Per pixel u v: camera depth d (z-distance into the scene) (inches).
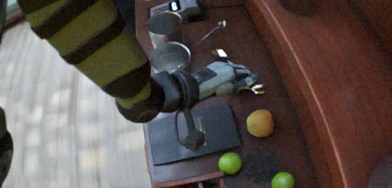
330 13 10.30
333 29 9.69
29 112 65.41
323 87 8.11
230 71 15.06
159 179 21.35
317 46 9.13
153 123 23.62
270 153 21.93
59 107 65.95
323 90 8.05
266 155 21.80
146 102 11.48
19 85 71.58
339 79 8.27
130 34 7.61
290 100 24.92
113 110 64.82
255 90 25.49
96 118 63.71
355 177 6.29
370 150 6.69
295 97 23.45
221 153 22.44
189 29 30.65
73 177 54.91
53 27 5.24
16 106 66.85
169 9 30.45
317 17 10.09
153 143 22.57
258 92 25.15
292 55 9.10
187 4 29.69
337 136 7.11
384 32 9.15
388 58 8.82
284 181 18.47
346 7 10.68
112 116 63.89
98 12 5.91
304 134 22.52
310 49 9.05
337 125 7.32
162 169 21.84
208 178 16.44
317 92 8.02
